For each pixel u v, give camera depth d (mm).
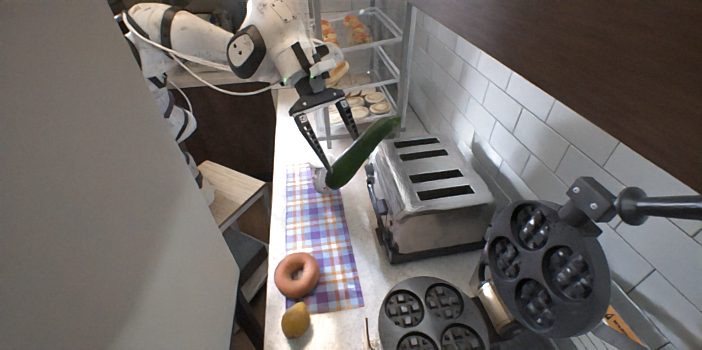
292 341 654
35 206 253
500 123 785
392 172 774
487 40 146
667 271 436
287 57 556
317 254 824
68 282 276
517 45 126
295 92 1614
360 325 678
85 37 337
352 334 663
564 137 587
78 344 278
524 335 536
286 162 1144
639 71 81
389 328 528
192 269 525
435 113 1186
